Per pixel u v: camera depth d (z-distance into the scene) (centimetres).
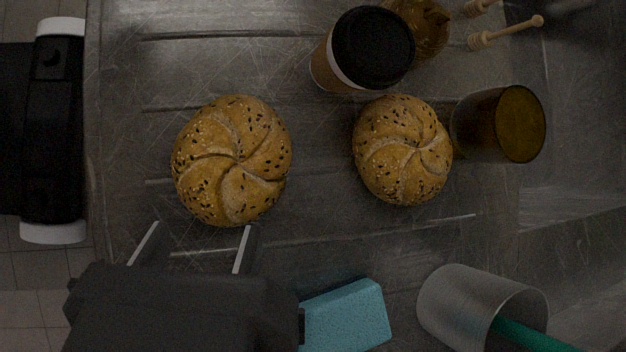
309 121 38.8
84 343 14.5
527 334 31.9
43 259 103.9
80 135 98.1
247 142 31.5
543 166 89.1
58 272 105.6
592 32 73.8
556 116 87.9
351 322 36.9
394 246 42.4
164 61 34.2
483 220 46.2
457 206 44.8
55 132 87.9
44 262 104.0
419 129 37.0
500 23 46.1
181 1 34.2
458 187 44.7
